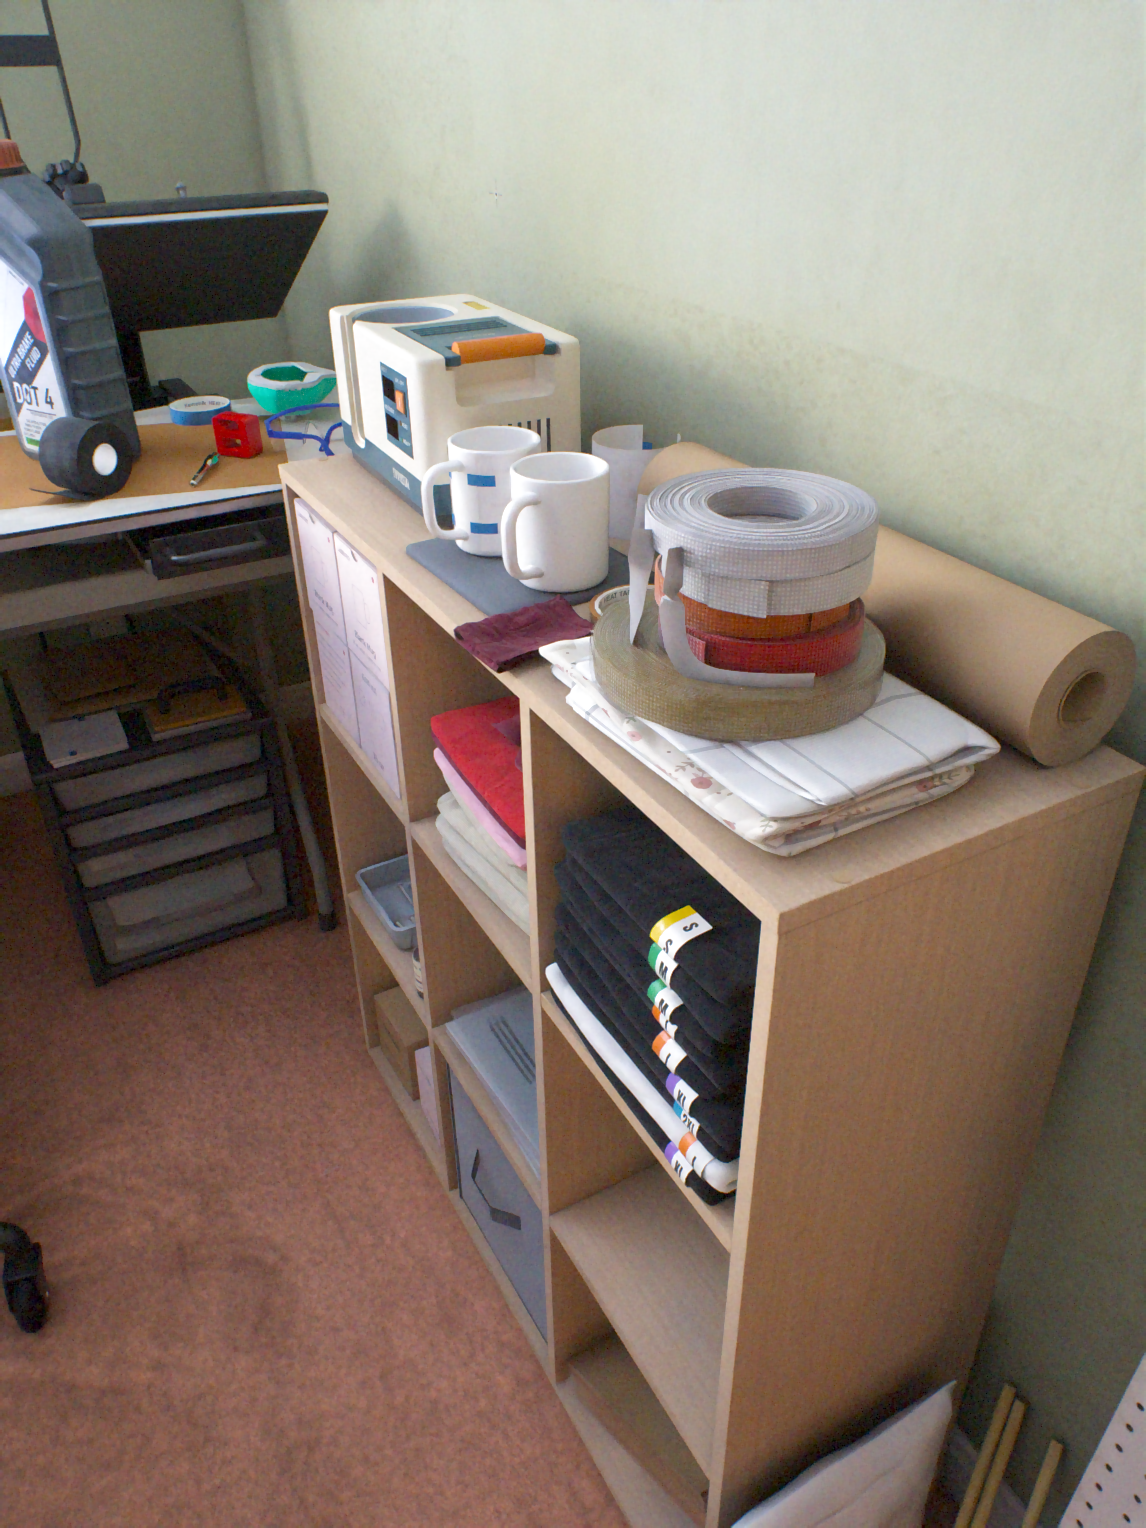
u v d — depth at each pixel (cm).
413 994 143.1
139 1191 156.4
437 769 121.0
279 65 189.9
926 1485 103.0
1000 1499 115.8
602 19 109.5
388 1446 127.6
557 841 92.9
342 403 126.2
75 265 132.4
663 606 70.5
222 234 160.6
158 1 192.0
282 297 189.8
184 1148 162.4
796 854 66.6
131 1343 138.1
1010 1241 104.9
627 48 107.3
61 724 178.8
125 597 150.7
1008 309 78.2
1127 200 68.8
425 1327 139.4
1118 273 70.6
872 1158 80.4
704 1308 107.3
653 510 71.8
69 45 188.9
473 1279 144.8
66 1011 185.8
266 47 193.1
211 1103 169.3
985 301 79.7
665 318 113.5
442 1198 155.0
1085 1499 90.2
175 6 193.4
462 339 109.0
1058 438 77.5
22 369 139.6
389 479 117.9
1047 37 70.5
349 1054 177.3
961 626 74.7
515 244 136.1
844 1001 69.4
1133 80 66.6
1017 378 79.1
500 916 108.9
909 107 81.0
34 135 192.1
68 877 178.5
